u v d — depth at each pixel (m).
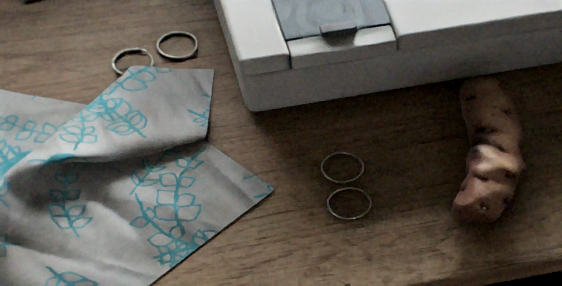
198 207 0.836
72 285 0.801
